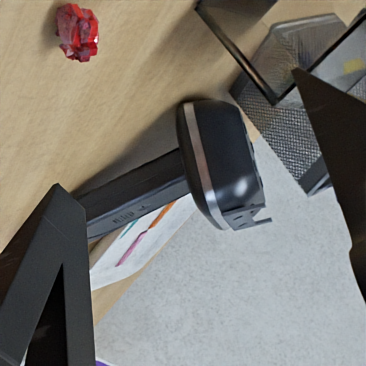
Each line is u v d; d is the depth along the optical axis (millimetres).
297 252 1226
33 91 408
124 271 801
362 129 111
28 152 468
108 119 488
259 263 1184
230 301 1123
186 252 1145
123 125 508
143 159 581
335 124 116
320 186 528
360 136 110
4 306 140
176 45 448
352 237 94
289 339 1122
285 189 1298
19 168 481
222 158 496
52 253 157
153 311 1066
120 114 491
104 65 424
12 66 376
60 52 388
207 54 481
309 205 1298
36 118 436
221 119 503
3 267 150
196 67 489
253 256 1187
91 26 340
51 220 160
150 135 547
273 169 1315
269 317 1131
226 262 1161
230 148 498
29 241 152
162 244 765
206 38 460
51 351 153
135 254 790
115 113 485
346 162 107
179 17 421
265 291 1157
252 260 1182
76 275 161
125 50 422
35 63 385
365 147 107
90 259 705
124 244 740
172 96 509
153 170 534
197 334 1070
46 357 154
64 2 352
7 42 356
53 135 466
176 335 1057
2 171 471
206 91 532
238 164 495
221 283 1135
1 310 139
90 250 709
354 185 102
